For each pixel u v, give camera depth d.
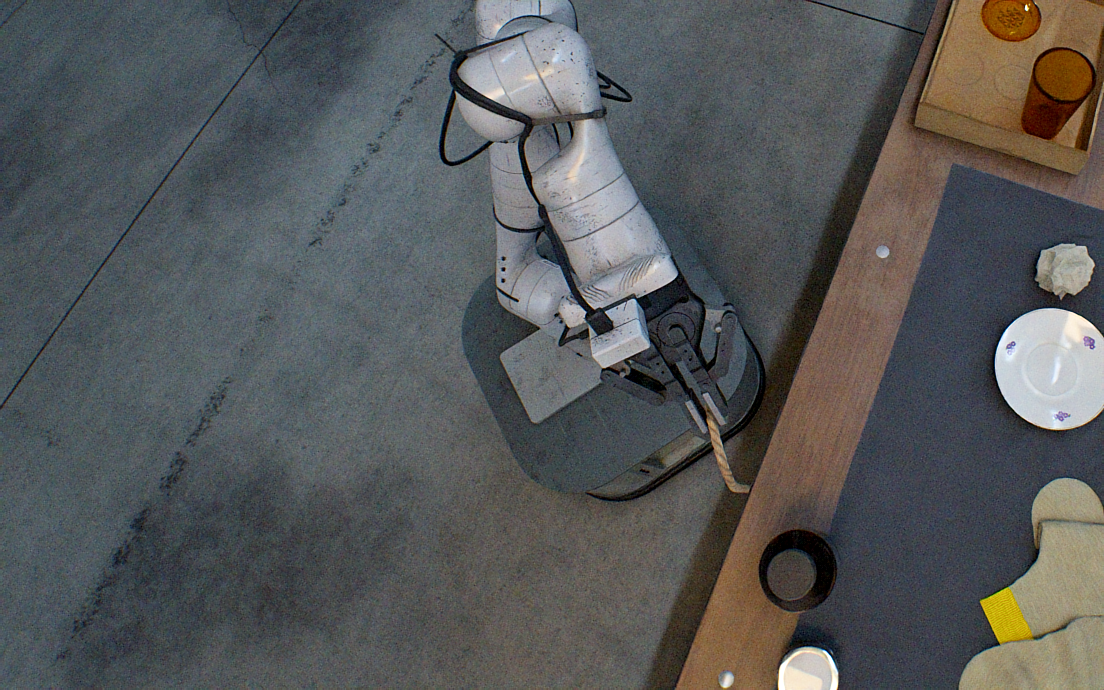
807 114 1.868
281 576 1.419
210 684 1.332
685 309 0.604
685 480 1.512
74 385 1.574
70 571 1.410
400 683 1.344
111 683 1.326
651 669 1.364
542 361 1.306
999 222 0.951
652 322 0.602
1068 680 0.732
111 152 1.831
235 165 1.813
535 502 1.490
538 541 1.459
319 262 1.705
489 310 1.354
